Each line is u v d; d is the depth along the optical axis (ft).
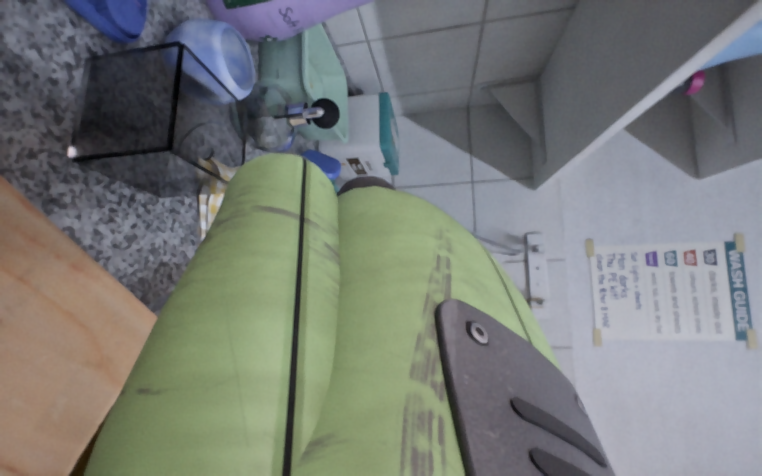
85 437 0.451
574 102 1.806
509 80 2.392
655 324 2.411
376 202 0.195
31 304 0.395
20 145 0.634
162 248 0.950
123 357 0.506
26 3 0.653
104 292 0.481
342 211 0.188
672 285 2.410
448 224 0.213
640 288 2.448
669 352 2.384
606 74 1.466
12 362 0.377
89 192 0.757
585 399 2.462
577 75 1.755
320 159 1.830
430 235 0.181
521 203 2.643
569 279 2.549
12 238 0.379
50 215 0.678
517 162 2.675
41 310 0.405
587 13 1.615
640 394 2.397
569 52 1.842
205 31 0.924
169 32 1.011
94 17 0.747
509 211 2.656
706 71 2.202
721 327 2.332
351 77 2.326
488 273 0.194
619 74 1.365
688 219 2.429
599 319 2.483
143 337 0.540
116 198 0.820
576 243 2.560
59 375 0.423
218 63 0.938
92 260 0.469
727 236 2.374
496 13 1.782
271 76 1.497
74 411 0.438
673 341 2.385
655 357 2.398
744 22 0.846
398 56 2.114
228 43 1.087
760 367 2.275
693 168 2.449
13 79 0.628
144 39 0.921
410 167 2.841
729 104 2.132
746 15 0.823
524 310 0.204
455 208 2.739
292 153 0.209
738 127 2.087
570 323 2.506
